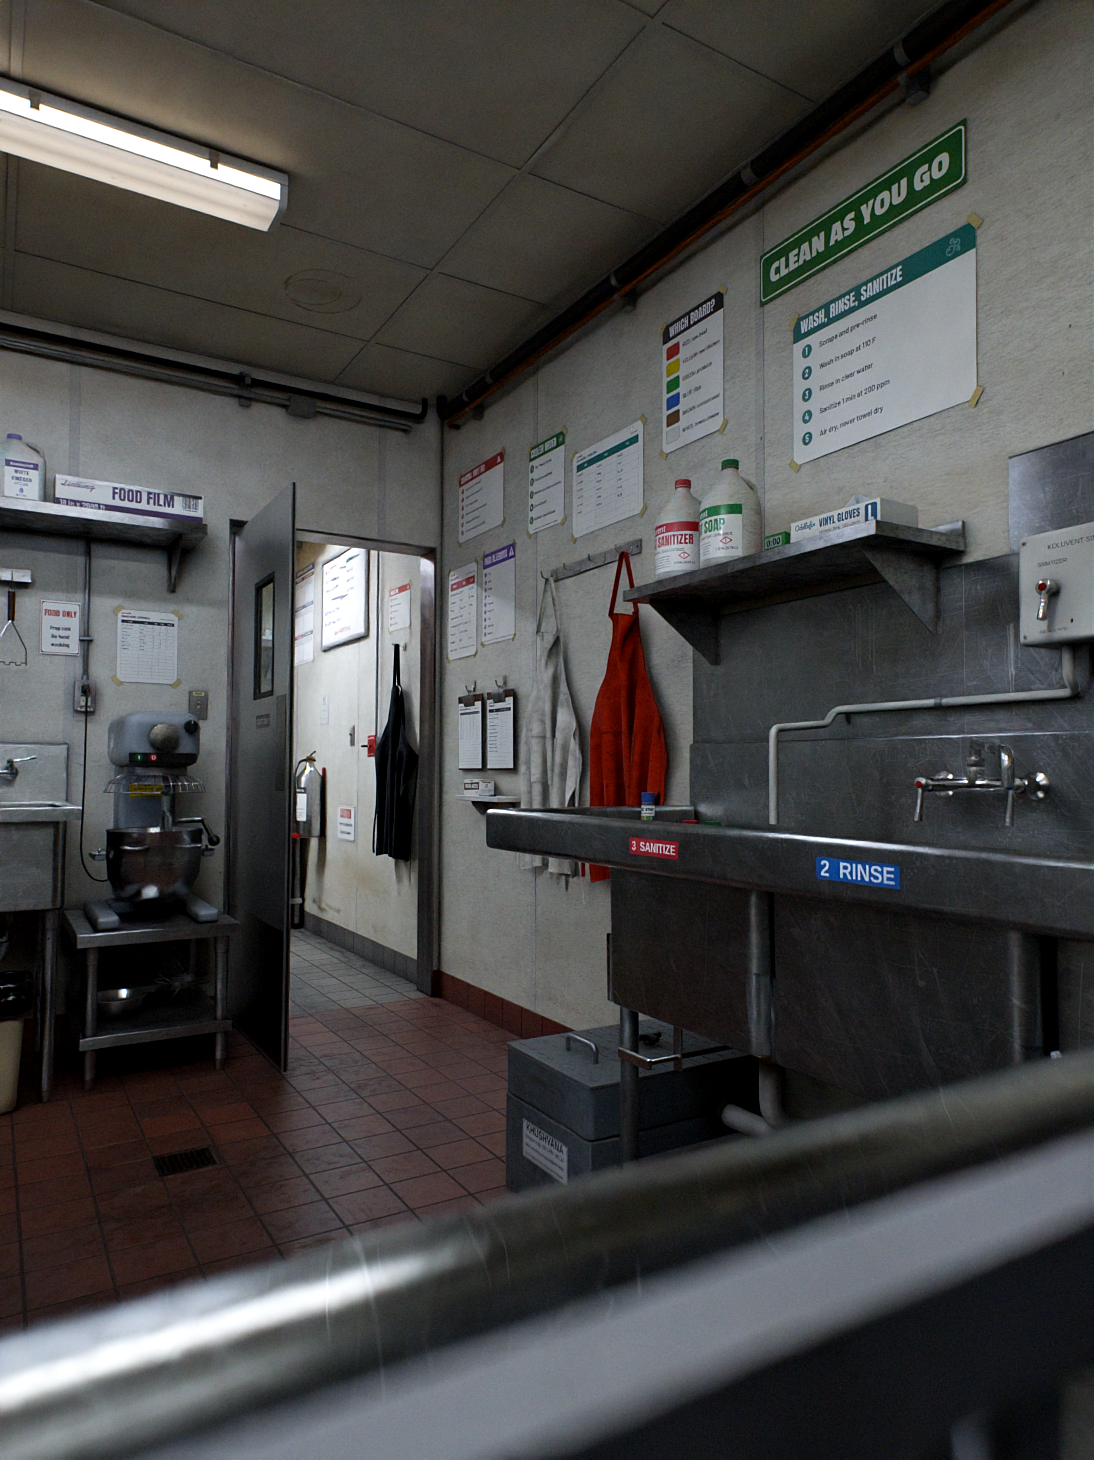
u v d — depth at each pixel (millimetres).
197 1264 1944
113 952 3560
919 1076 1305
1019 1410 105
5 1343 157
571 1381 75
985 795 1903
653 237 2953
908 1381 89
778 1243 216
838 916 1431
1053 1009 1185
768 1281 90
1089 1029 1107
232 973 3745
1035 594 1761
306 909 6009
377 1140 2587
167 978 3655
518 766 3649
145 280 3237
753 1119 2061
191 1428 151
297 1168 2407
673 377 2862
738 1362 78
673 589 2411
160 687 3676
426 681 4343
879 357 2195
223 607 3809
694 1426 76
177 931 3097
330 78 2296
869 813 2150
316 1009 3999
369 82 2308
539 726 3427
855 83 2180
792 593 2418
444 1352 173
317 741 5896
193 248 3036
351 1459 67
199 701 3743
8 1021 2781
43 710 3467
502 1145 2553
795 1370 81
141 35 2170
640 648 2930
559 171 2639
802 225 2423
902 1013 1330
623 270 2969
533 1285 185
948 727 2015
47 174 2673
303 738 6160
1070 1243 103
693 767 2690
